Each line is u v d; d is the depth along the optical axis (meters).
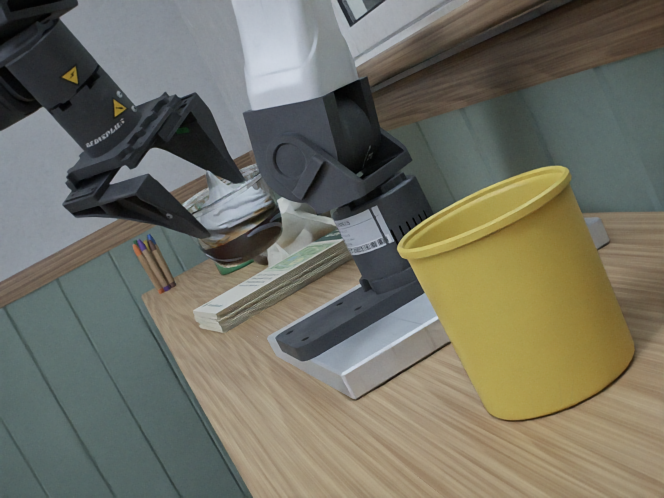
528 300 0.337
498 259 0.334
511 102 0.673
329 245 0.919
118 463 1.667
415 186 0.570
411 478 0.359
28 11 0.644
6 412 1.608
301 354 0.542
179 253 1.685
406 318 0.524
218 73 1.625
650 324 0.386
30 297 1.613
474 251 0.335
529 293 0.336
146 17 1.655
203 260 1.698
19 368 1.612
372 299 0.567
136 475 1.677
